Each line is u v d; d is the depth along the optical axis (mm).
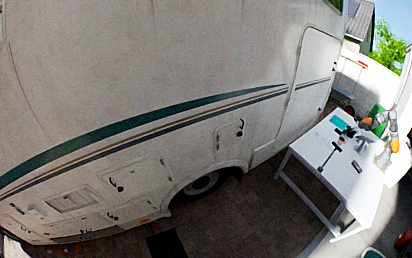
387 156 865
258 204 1625
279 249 1155
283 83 947
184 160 906
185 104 672
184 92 634
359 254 711
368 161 1099
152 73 512
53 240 638
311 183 1747
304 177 1842
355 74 2598
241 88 784
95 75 396
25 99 234
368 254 614
